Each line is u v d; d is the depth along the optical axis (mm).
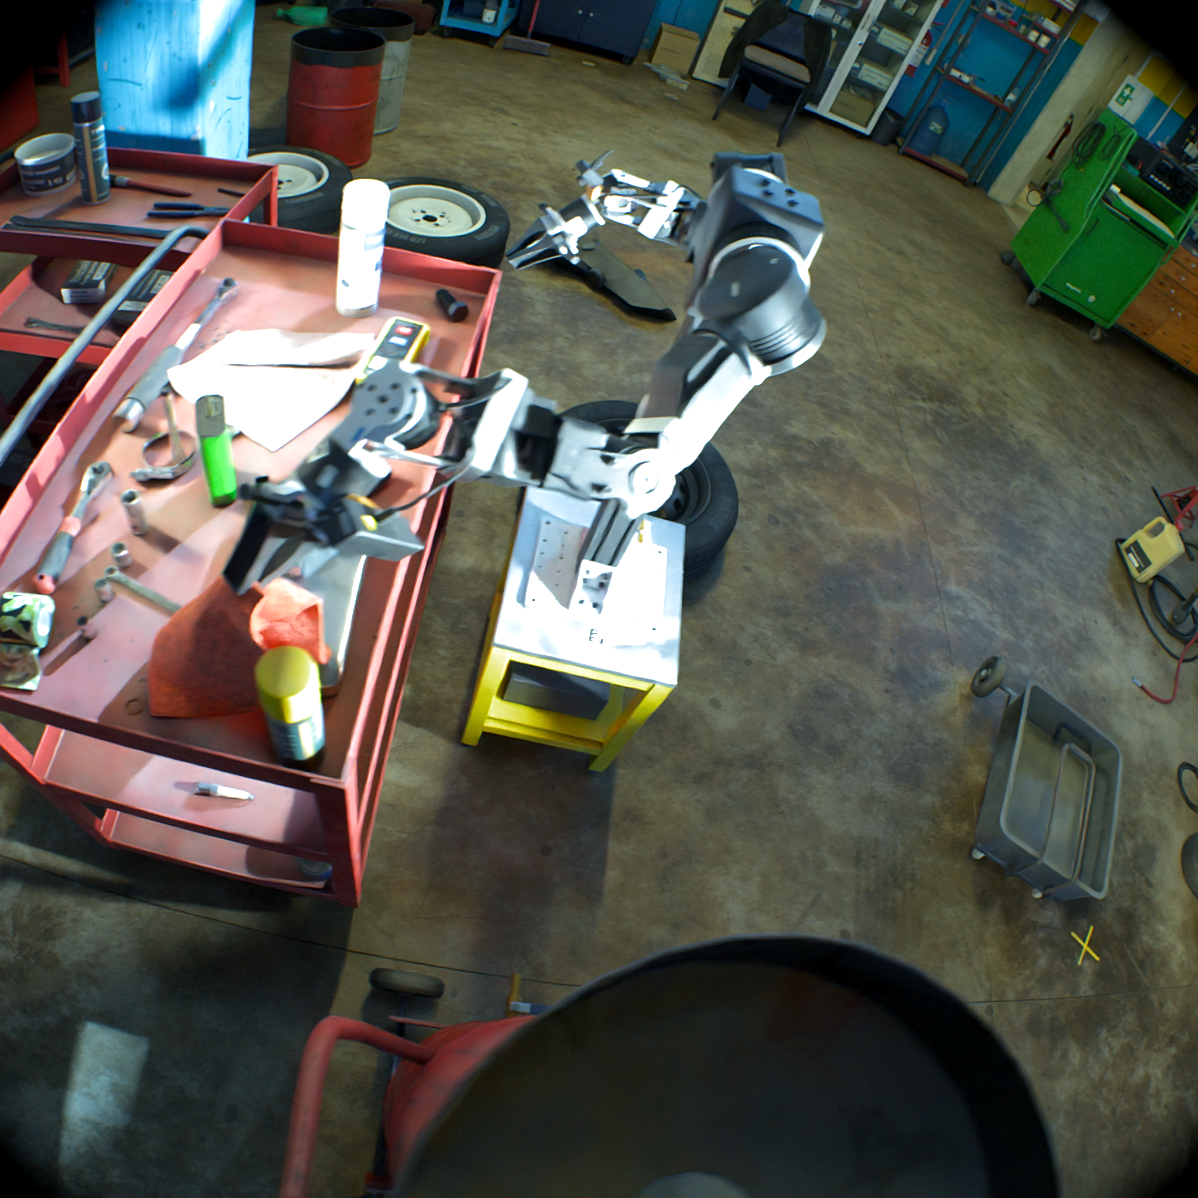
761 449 2415
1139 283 3736
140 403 865
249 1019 1201
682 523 1900
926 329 3308
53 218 1189
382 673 1163
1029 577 2516
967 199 4941
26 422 778
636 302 2583
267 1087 1145
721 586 2055
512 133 3263
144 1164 992
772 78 4097
